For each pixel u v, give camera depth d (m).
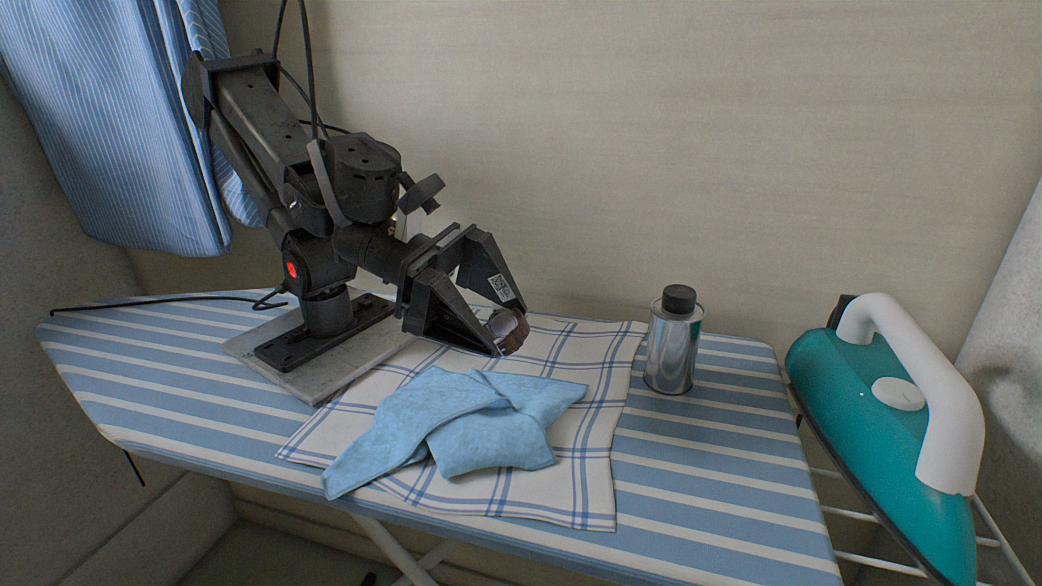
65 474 1.002
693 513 0.424
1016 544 0.497
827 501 0.792
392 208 0.479
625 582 0.388
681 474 0.462
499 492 0.446
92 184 0.856
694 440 0.500
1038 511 0.474
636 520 0.419
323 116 0.764
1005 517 0.516
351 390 0.584
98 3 0.710
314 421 0.537
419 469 0.474
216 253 0.838
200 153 0.744
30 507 0.951
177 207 0.825
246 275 0.981
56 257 0.944
